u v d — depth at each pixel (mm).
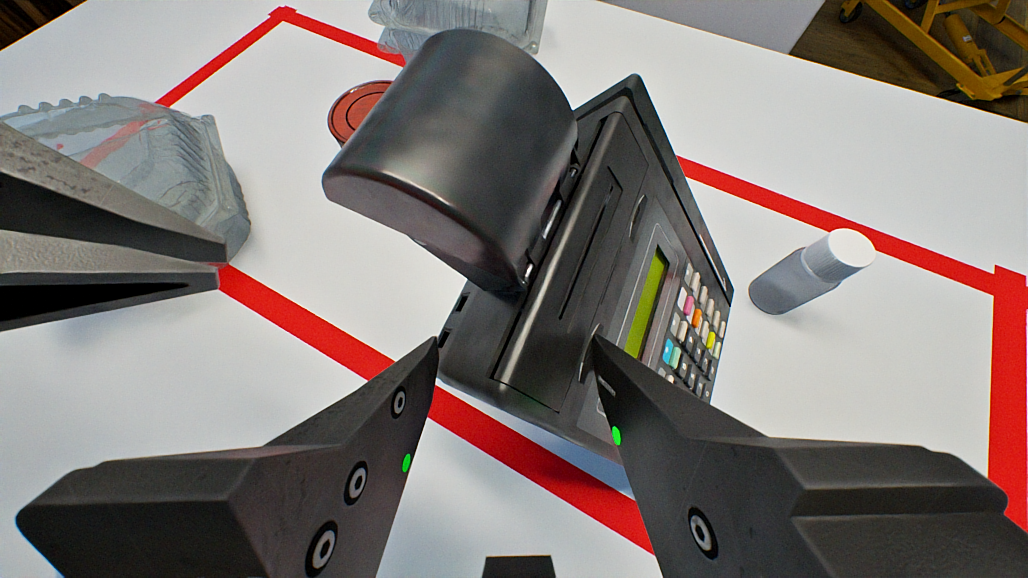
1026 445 243
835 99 381
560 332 110
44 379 279
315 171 358
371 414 78
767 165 347
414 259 314
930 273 297
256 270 314
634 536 228
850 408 256
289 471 55
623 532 229
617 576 220
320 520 63
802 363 269
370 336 286
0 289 73
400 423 93
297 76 418
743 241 313
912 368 266
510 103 89
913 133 359
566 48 427
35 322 77
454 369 116
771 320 284
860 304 287
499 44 92
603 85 399
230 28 459
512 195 88
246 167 363
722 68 405
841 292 292
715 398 261
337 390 270
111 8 485
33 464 254
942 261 301
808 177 340
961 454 242
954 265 299
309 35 449
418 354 108
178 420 264
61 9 1505
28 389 276
